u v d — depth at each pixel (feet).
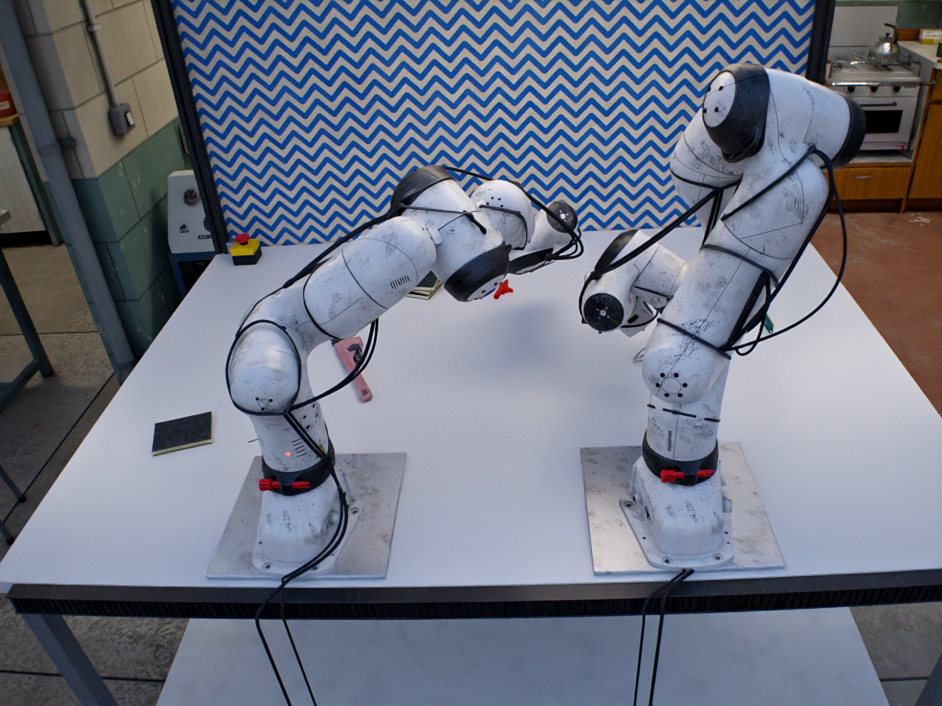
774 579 3.749
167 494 4.534
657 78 6.496
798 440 4.603
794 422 4.749
